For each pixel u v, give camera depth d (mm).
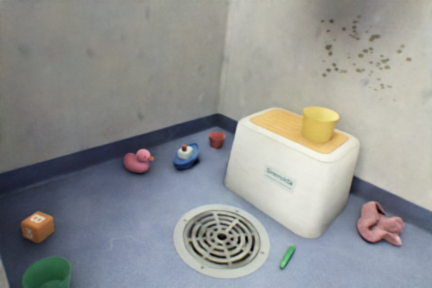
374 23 691
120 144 853
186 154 847
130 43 758
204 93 1033
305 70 841
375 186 782
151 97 872
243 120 745
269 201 715
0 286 298
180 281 535
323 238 674
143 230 637
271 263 596
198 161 911
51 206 661
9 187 674
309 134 658
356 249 653
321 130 640
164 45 835
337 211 728
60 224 620
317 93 833
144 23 765
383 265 618
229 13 969
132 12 730
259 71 953
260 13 898
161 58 845
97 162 819
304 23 809
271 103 952
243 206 748
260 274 569
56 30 624
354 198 818
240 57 993
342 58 762
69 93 694
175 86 923
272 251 625
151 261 567
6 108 612
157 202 721
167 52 852
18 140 652
